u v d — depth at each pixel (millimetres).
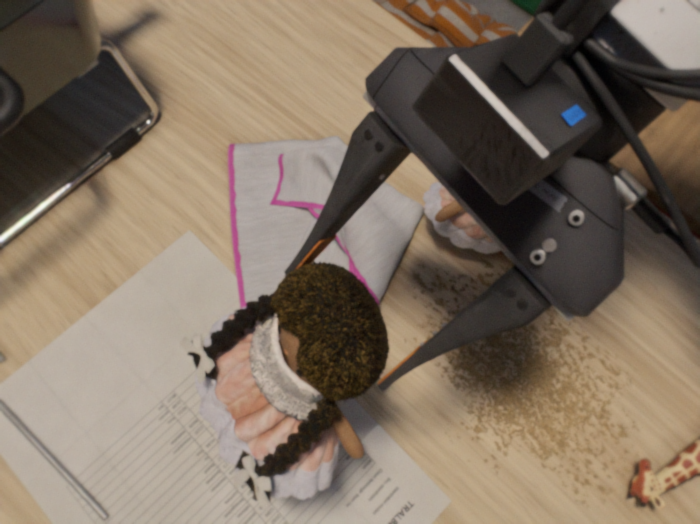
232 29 637
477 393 506
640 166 621
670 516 474
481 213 276
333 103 606
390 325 527
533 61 193
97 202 569
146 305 534
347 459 489
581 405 503
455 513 475
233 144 583
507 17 1724
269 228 553
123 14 644
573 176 256
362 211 532
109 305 534
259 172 576
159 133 594
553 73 213
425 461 488
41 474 486
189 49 628
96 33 481
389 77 285
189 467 487
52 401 506
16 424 495
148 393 507
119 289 539
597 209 256
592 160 255
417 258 548
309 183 555
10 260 549
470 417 500
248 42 631
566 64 238
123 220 562
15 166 582
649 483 459
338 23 639
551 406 503
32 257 550
